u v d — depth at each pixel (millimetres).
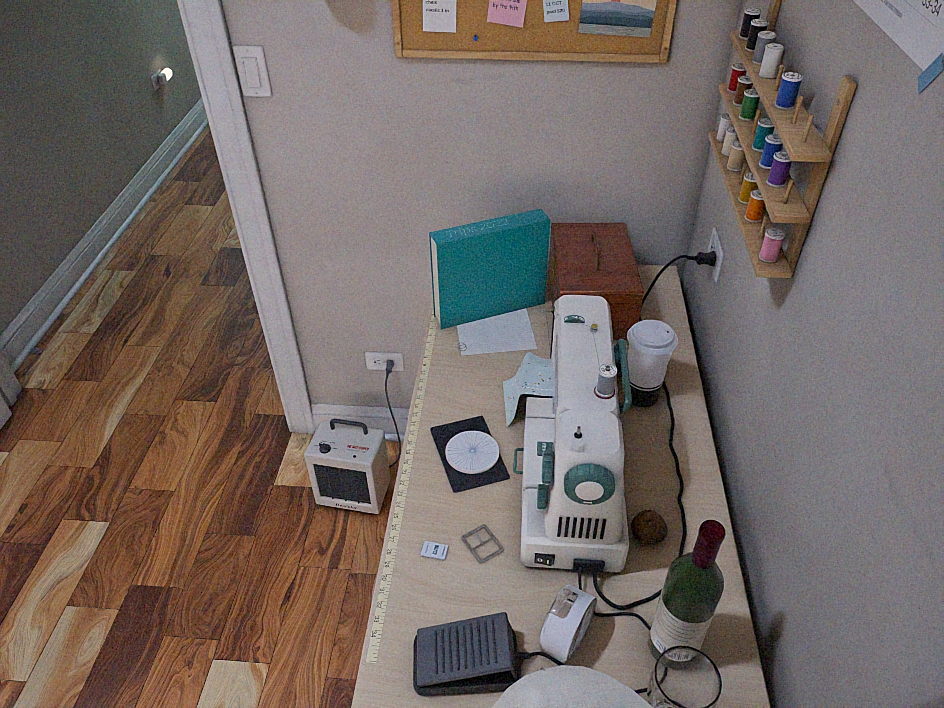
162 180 3750
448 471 1384
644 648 1132
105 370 2721
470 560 1250
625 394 1132
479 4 1533
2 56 2627
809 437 1046
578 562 1193
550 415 1377
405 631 1158
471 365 1607
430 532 1292
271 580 2071
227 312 2962
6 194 2678
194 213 3525
